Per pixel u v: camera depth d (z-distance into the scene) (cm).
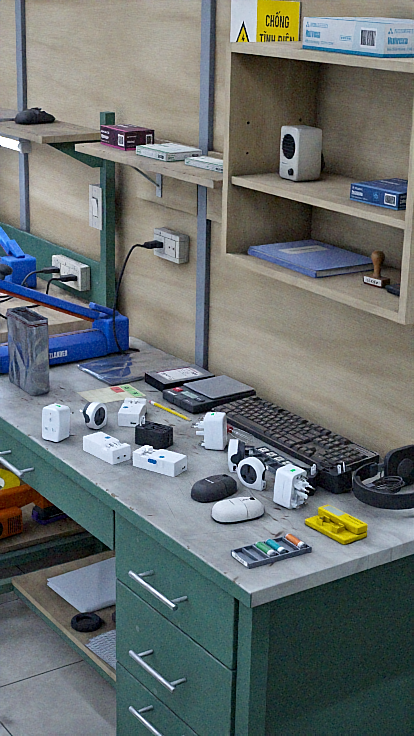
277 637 220.9
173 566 228.3
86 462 257.2
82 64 348.8
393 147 246.5
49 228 383.1
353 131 255.9
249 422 276.0
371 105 249.9
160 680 230.8
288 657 224.1
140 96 325.4
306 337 282.0
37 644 337.3
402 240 248.8
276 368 293.8
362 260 250.6
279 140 261.2
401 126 243.6
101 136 314.8
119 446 257.6
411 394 255.1
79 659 330.5
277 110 258.7
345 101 256.4
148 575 234.4
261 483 244.4
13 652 333.0
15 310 301.4
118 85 334.0
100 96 343.2
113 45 332.8
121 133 305.3
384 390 262.1
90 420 272.7
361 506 238.9
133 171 334.7
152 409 288.7
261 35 276.9
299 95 260.9
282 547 217.5
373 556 220.4
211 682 223.5
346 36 221.9
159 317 335.7
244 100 253.2
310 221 272.3
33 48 372.7
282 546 219.3
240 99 252.6
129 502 238.5
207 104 297.2
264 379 298.7
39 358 293.5
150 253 334.2
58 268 364.8
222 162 279.7
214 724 225.1
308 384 284.2
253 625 210.6
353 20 221.4
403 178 245.6
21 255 368.4
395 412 260.2
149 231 332.7
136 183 334.4
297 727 231.0
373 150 251.7
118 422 277.6
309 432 270.1
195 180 270.9
